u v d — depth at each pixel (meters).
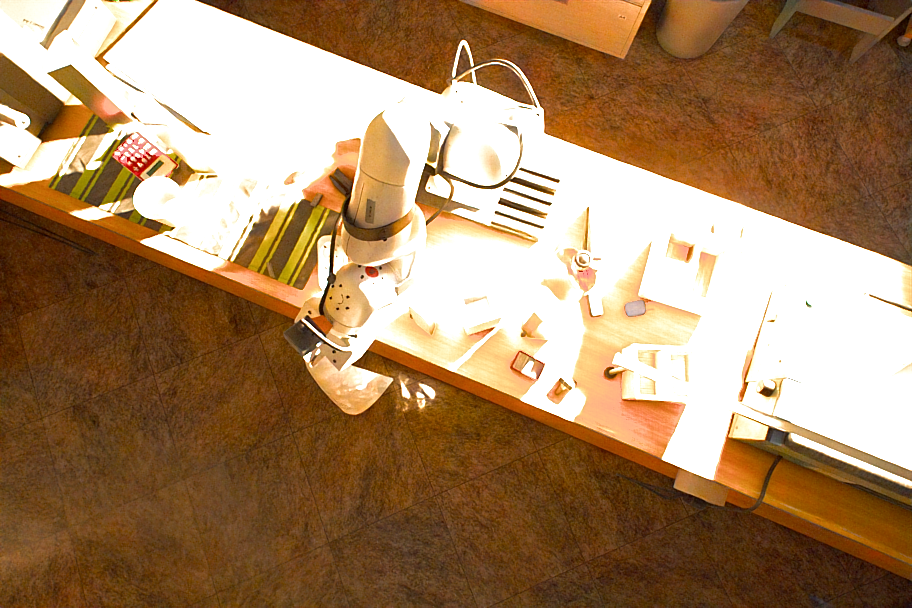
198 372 1.979
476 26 2.274
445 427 1.937
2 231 2.090
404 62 2.240
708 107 2.195
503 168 0.679
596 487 1.894
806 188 2.123
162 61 1.220
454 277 1.122
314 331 0.705
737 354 1.088
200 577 1.838
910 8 1.953
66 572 1.844
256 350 1.995
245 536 1.864
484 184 0.700
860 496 1.034
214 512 1.880
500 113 0.835
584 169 1.171
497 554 1.850
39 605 1.824
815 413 0.927
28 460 1.918
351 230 0.667
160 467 1.911
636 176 1.168
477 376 1.080
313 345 0.738
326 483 1.898
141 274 2.055
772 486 1.037
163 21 1.240
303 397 1.959
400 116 0.618
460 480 1.899
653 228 1.143
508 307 1.109
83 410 1.952
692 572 1.839
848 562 1.847
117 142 1.184
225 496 1.890
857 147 2.157
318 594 1.826
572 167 1.172
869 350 1.020
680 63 2.236
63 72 1.010
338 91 1.210
